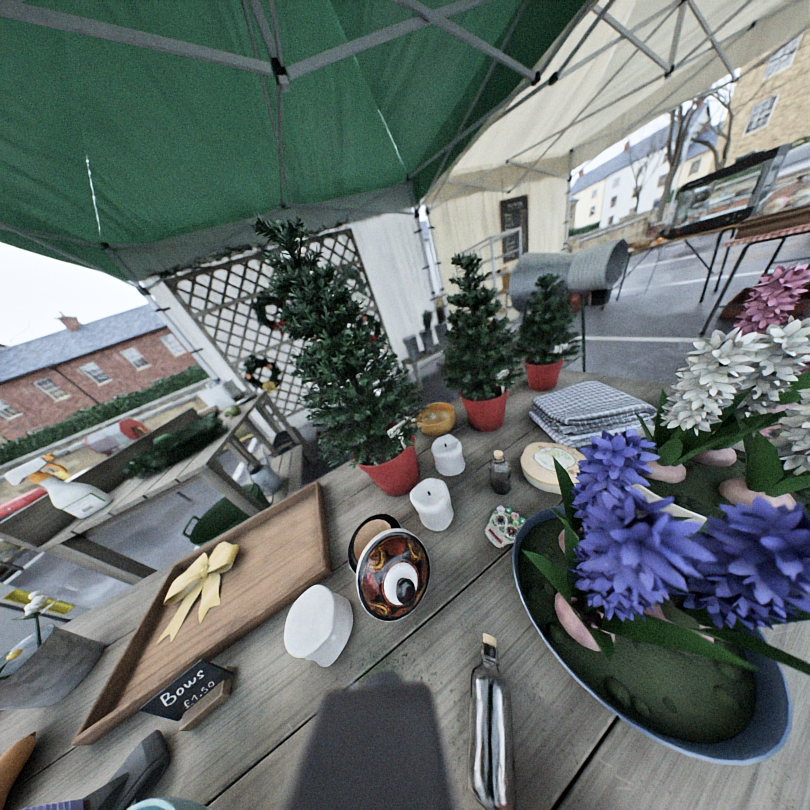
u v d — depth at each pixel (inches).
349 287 89.21
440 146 66.30
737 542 3.85
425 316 90.54
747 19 61.89
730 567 3.90
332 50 27.72
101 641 15.07
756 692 5.08
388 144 68.67
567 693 7.31
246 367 77.31
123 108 38.71
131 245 58.15
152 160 46.54
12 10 17.72
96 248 54.50
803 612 4.18
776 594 3.81
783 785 5.04
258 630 12.45
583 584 5.22
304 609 10.20
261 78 33.17
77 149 40.19
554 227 127.06
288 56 41.95
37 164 36.96
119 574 25.92
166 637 13.60
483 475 16.89
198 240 64.62
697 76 74.26
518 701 7.52
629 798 5.55
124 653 12.72
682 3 48.61
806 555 3.25
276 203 69.55
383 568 10.07
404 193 85.11
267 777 7.80
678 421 8.47
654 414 14.08
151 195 52.11
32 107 32.28
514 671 8.15
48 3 27.74
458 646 9.27
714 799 5.19
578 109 88.70
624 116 92.25
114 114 38.90
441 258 102.55
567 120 91.21
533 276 57.26
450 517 14.24
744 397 7.70
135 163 45.88
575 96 81.32
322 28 41.28
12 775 9.57
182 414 50.73
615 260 48.61
